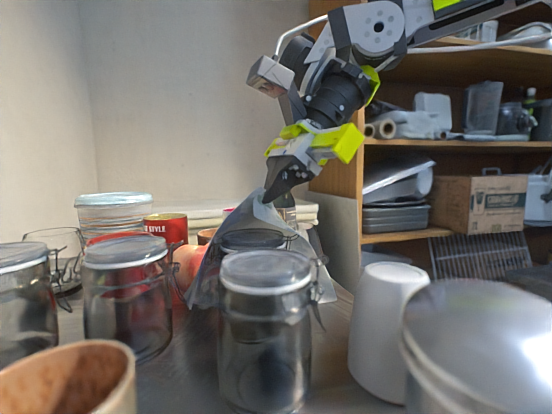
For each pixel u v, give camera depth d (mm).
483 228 1106
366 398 236
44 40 830
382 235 1099
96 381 190
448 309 165
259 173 1383
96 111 1157
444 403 134
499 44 282
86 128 1095
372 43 312
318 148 297
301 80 348
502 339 142
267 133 1372
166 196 1271
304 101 326
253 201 323
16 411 170
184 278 407
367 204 1121
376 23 312
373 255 1176
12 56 683
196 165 1294
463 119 1212
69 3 1018
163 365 279
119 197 506
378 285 240
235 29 1276
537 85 1655
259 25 1305
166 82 1219
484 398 120
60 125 889
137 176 1227
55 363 183
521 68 1362
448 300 171
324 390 245
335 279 1185
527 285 1099
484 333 147
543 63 1308
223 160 1326
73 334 336
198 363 281
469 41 1083
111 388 189
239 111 1322
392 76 1430
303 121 312
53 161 835
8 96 658
